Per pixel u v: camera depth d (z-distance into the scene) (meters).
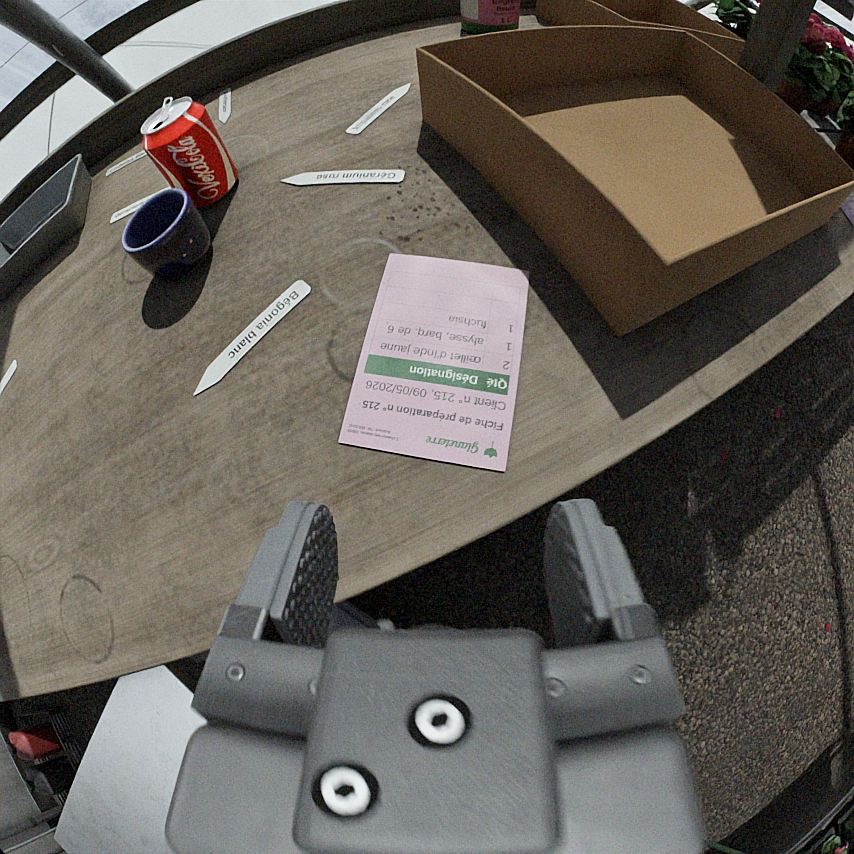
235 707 0.061
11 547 0.261
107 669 0.229
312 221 0.324
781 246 0.285
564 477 0.253
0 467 0.286
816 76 0.375
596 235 0.235
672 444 1.092
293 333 0.293
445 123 0.322
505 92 0.355
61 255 0.360
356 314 0.294
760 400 1.104
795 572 0.938
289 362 0.287
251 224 0.330
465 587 1.030
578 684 0.065
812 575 0.924
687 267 0.208
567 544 0.112
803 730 0.752
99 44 0.385
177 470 0.271
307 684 0.067
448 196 0.321
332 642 0.055
